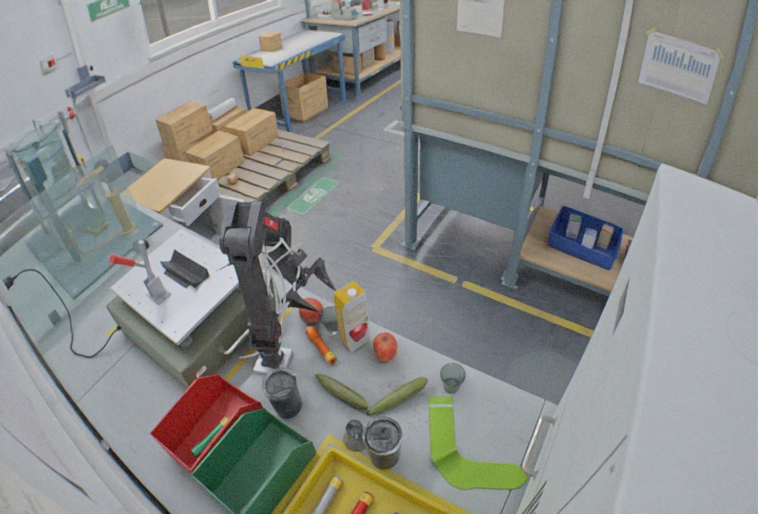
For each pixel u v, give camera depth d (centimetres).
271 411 103.5
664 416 26.7
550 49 156.7
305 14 429.3
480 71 181.6
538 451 93.7
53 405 62.9
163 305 106.2
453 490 88.2
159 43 303.8
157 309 105.2
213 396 103.6
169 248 123.3
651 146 158.3
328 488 86.5
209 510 83.9
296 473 89.3
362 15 419.0
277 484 82.8
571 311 227.9
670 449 24.8
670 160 156.5
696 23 121.3
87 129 265.2
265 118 336.2
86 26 234.4
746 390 27.1
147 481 87.6
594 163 175.5
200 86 347.0
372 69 459.7
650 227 47.8
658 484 23.1
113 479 54.5
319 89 410.8
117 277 139.9
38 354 129.2
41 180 119.1
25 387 53.3
